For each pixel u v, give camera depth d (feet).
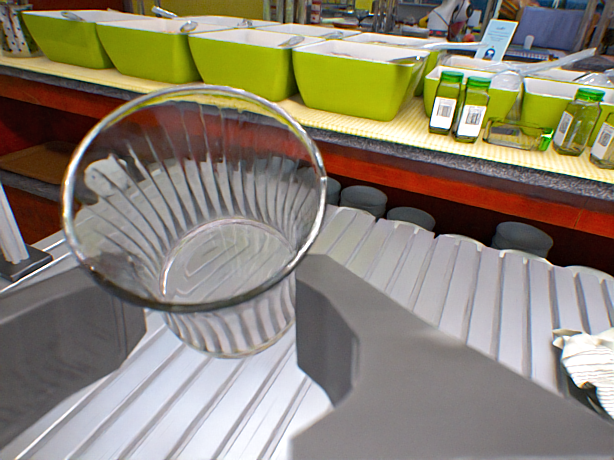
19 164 4.842
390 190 3.947
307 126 2.787
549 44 9.118
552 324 1.780
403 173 2.776
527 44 8.630
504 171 2.415
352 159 2.878
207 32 3.238
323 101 2.894
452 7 6.889
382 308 0.273
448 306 1.828
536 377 1.518
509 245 3.179
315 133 2.788
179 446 1.235
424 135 2.638
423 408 0.176
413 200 3.901
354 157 2.864
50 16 3.425
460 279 2.008
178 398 1.383
